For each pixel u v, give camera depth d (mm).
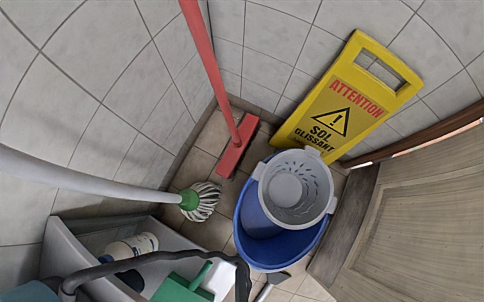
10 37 56
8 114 95
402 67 224
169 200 386
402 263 251
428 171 296
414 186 343
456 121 192
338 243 563
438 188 246
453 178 205
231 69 587
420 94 249
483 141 116
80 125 227
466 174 163
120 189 226
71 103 193
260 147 800
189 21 199
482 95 98
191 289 471
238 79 624
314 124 529
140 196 276
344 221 607
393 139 430
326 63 365
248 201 742
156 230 568
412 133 353
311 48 351
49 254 177
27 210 150
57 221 204
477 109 120
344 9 221
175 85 449
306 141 631
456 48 105
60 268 173
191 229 718
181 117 572
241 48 468
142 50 279
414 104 282
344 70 319
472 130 156
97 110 251
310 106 473
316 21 280
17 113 109
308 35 323
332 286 438
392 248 313
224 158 681
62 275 170
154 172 571
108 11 167
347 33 263
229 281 526
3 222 97
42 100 142
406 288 195
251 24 370
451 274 98
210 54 265
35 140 150
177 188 761
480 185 111
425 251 203
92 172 295
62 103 177
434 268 152
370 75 298
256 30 382
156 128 464
